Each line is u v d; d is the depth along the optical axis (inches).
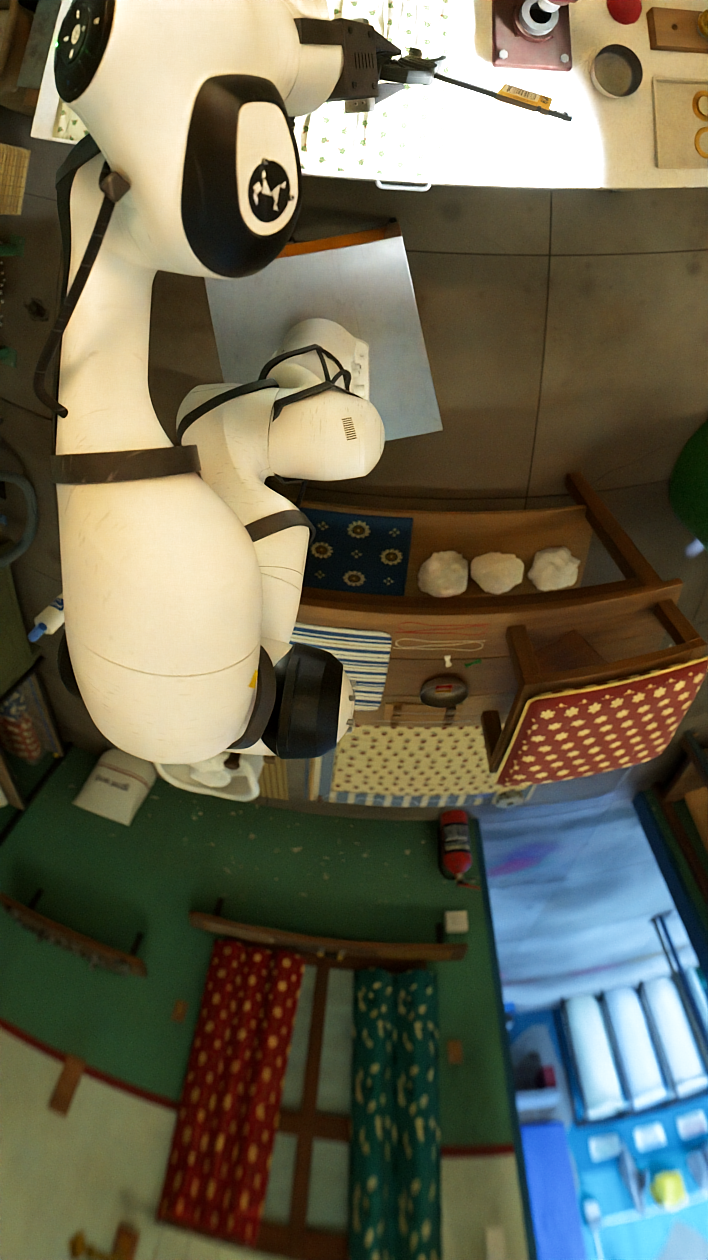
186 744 2.93
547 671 20.78
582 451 50.91
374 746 23.05
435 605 26.87
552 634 22.88
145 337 10.79
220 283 33.31
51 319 59.31
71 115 34.43
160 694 3.53
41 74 49.78
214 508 7.39
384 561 40.82
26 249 62.71
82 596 4.66
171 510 6.71
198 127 8.85
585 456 50.61
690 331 54.92
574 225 61.05
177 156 8.66
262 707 4.68
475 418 53.72
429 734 23.84
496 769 11.67
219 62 9.75
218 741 3.29
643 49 33.93
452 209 62.76
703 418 50.38
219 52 9.75
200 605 5.09
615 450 50.44
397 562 40.70
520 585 38.37
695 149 31.29
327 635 24.17
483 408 54.11
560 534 40.64
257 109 9.72
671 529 44.64
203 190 8.53
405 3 35.90
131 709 3.14
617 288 57.91
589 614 23.33
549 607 24.32
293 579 11.47
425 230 62.09
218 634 4.86
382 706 20.39
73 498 6.33
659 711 11.38
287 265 33.60
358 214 63.16
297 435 17.31
